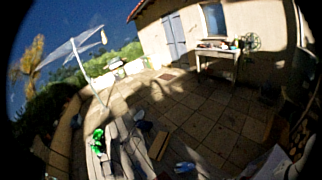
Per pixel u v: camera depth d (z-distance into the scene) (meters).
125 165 0.330
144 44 4.265
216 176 0.209
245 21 0.886
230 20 1.125
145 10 2.734
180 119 1.389
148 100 2.050
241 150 0.666
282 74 0.667
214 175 0.216
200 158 0.301
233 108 1.223
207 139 0.980
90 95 3.411
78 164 0.790
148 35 3.588
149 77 3.250
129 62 4.337
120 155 0.382
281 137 0.367
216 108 1.354
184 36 2.318
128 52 4.301
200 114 1.359
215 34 1.751
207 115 1.301
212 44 1.653
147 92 2.366
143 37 3.980
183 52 2.698
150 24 3.061
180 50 2.747
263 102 1.000
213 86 1.876
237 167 0.530
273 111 0.762
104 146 0.439
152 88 2.488
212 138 0.966
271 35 0.582
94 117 1.960
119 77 4.009
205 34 1.831
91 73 3.584
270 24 0.477
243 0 0.610
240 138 0.794
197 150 0.901
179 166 0.257
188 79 2.422
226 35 1.529
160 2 2.040
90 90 3.360
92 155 0.381
